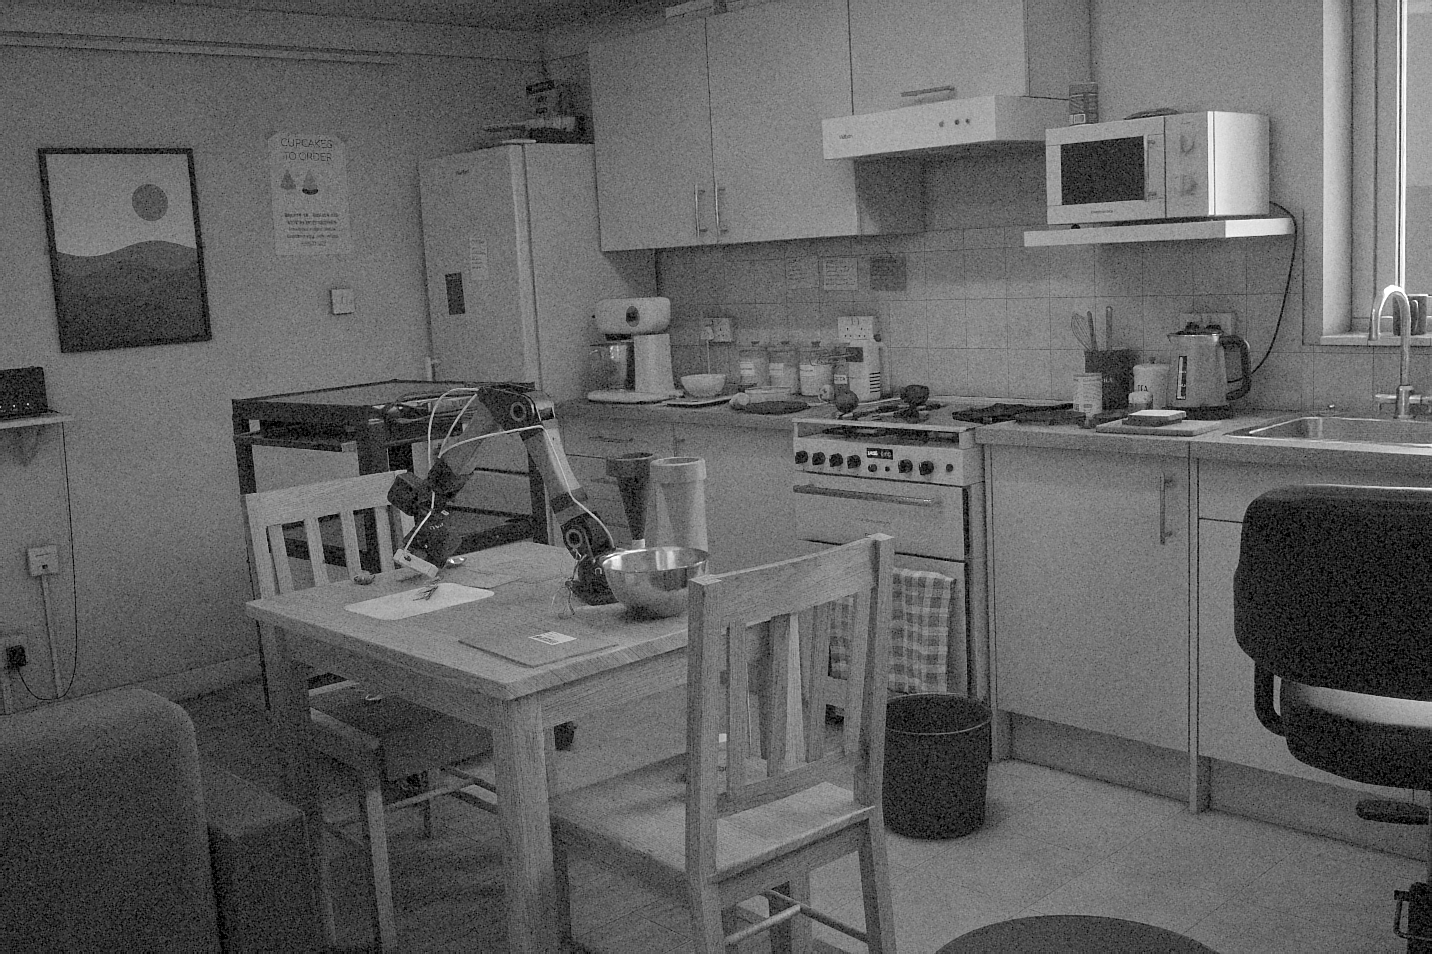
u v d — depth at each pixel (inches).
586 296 197.34
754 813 92.83
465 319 200.21
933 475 144.65
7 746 72.37
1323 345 138.70
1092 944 68.33
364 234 201.34
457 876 127.80
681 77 180.99
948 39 150.54
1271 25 137.70
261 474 193.23
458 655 91.93
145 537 182.68
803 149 167.78
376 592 111.61
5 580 170.95
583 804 96.03
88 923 74.80
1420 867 117.92
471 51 210.79
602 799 96.75
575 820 93.32
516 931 89.95
